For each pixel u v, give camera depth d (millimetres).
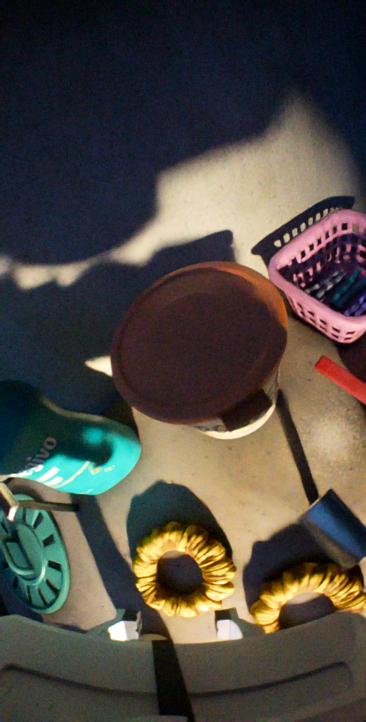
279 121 180
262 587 145
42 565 221
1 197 129
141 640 127
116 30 72
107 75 101
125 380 170
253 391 133
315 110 179
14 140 106
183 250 244
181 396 149
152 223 209
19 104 88
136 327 194
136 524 228
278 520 186
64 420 187
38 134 113
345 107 183
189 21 79
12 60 59
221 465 233
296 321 282
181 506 224
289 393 244
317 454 203
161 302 198
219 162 194
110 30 70
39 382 257
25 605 186
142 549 192
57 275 196
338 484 181
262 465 218
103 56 87
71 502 267
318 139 211
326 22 84
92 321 245
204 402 139
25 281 182
